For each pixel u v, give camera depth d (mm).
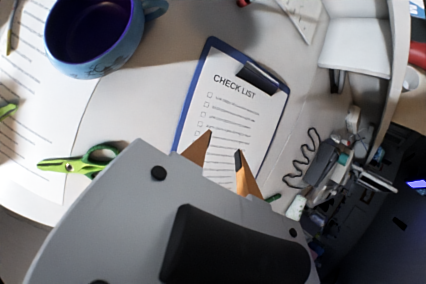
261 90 265
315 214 617
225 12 179
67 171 129
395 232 1359
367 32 229
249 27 209
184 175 59
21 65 51
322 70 383
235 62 217
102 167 160
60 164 122
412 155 2124
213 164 268
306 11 247
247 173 121
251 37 219
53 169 115
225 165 285
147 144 59
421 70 180
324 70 390
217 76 211
